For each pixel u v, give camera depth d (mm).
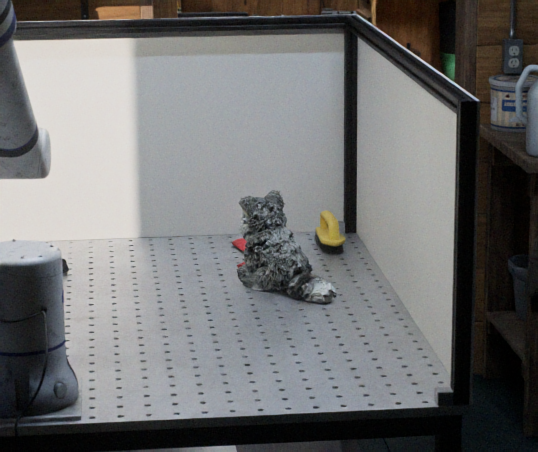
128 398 2963
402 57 3287
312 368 3116
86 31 3936
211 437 2886
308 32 4025
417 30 7445
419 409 2904
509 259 5168
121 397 2976
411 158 3374
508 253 5217
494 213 5179
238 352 3215
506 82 4954
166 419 2857
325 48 4040
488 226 5190
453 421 2928
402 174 3481
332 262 3864
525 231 5263
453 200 2986
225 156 4081
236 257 3923
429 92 3025
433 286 3194
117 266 3847
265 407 2911
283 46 4027
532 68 4610
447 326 3076
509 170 5148
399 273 3556
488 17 5074
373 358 3171
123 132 4038
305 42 4030
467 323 2873
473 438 4812
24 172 3047
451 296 3032
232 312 3484
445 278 3080
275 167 4102
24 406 2861
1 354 2843
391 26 7428
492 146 5096
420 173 3285
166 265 3852
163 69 4009
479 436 4828
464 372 2897
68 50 3973
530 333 4730
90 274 3791
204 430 2882
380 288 3645
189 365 3140
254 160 4092
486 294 5248
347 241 4055
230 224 4127
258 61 4030
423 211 3268
